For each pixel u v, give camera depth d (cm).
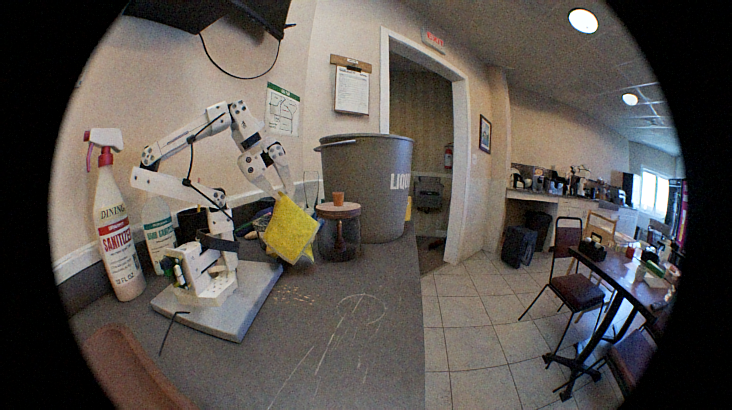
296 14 62.5
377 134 39.4
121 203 14.5
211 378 10.5
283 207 29.3
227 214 21.8
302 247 31.0
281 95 72.2
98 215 9.4
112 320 7.9
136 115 17.8
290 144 86.9
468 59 169.4
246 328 18.1
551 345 79.3
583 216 194.6
